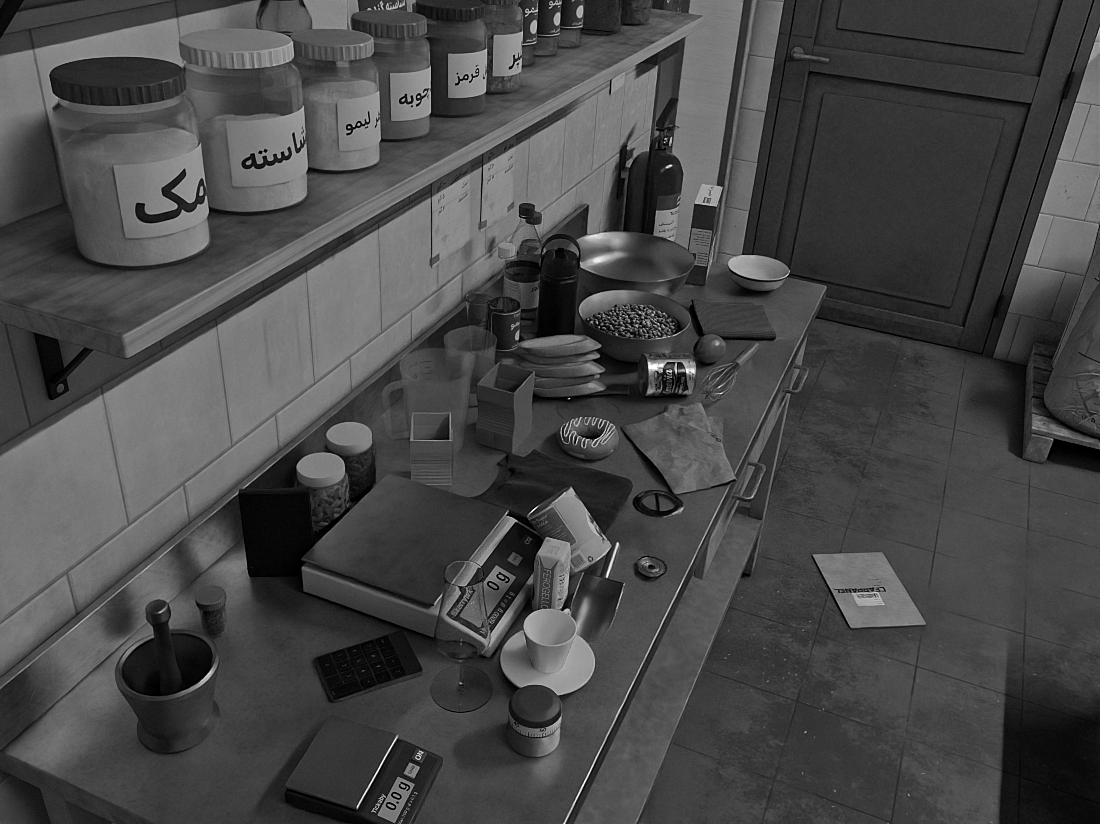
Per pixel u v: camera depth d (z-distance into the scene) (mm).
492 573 1375
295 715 1203
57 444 1121
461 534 1411
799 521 3029
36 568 1139
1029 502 3184
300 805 1088
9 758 1131
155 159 874
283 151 1024
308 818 1085
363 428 1554
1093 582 2865
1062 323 3861
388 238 1682
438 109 1382
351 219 1076
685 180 4077
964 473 3304
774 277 2362
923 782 2238
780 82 3855
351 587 1331
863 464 3314
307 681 1249
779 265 2357
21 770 1131
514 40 1476
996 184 3737
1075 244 3714
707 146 3977
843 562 2866
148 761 1135
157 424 1266
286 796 1087
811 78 3818
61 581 1180
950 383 3824
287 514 1354
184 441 1324
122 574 1276
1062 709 2446
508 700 1242
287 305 1462
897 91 3722
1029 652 2608
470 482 1625
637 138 2819
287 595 1377
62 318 828
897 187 3874
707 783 2202
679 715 2099
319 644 1303
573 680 1260
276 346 1462
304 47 1100
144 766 1129
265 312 1417
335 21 1397
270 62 982
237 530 1456
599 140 2530
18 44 951
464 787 1130
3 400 1038
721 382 1945
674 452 1702
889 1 3591
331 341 1598
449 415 1585
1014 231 3775
